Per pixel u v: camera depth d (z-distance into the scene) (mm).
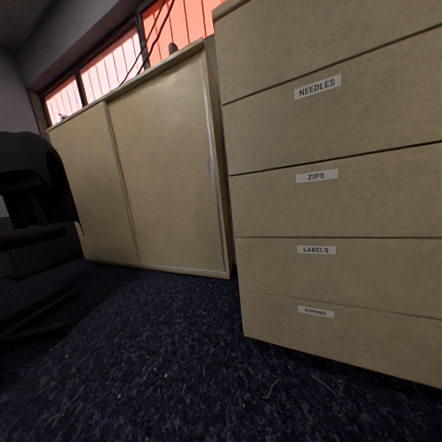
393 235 212
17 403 308
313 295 270
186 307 527
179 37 731
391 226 211
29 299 693
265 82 231
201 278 706
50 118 1300
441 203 188
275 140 242
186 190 630
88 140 766
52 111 1274
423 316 221
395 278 221
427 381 232
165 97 579
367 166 207
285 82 225
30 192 542
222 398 280
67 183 529
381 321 239
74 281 822
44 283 839
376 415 240
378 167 203
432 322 215
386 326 238
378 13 176
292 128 230
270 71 226
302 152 232
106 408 285
